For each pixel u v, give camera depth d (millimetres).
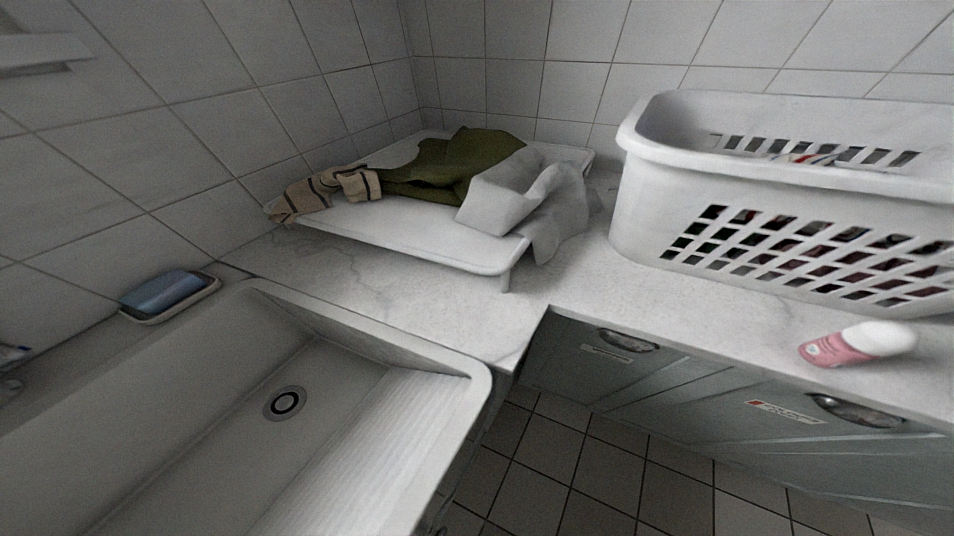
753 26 508
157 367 444
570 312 462
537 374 895
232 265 557
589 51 625
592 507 892
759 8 489
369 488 335
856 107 455
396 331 433
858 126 468
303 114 598
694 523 860
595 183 769
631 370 616
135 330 445
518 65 701
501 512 888
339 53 610
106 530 455
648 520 867
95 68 362
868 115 456
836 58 501
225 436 552
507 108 797
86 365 403
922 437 402
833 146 596
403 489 302
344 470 413
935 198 254
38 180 360
